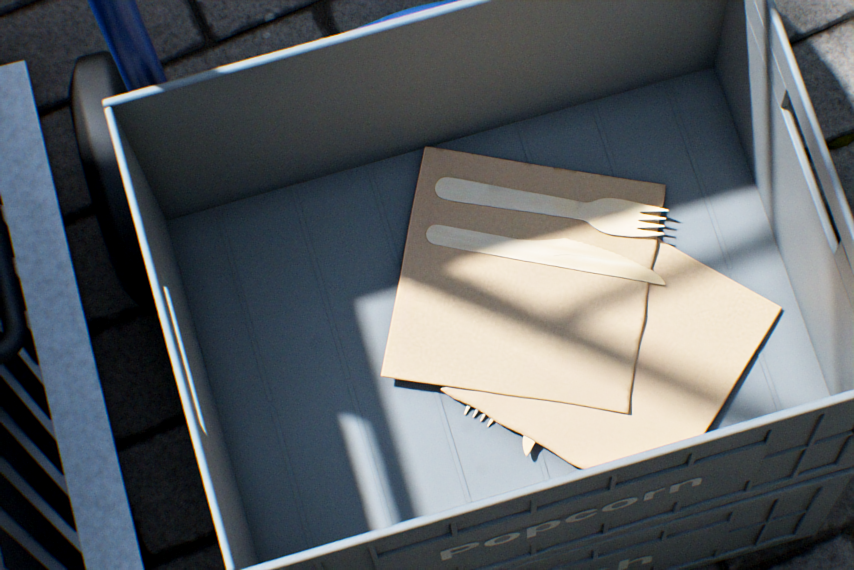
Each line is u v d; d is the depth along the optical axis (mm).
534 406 1508
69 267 1791
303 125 1471
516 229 1546
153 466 1747
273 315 1538
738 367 1519
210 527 1733
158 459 1749
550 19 1427
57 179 1819
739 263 1547
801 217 1447
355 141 1523
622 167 1568
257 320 1537
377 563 1347
